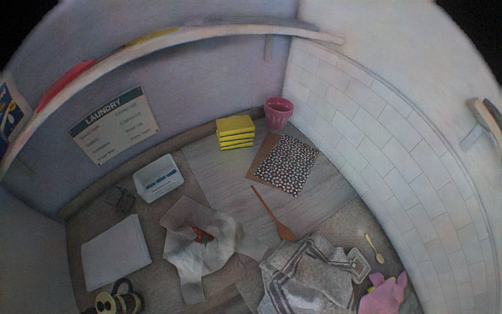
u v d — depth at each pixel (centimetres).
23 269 18.8
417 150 30.3
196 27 20.1
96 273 43.0
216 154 66.5
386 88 28.8
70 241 48.4
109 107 35.4
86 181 49.8
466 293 18.0
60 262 41.0
